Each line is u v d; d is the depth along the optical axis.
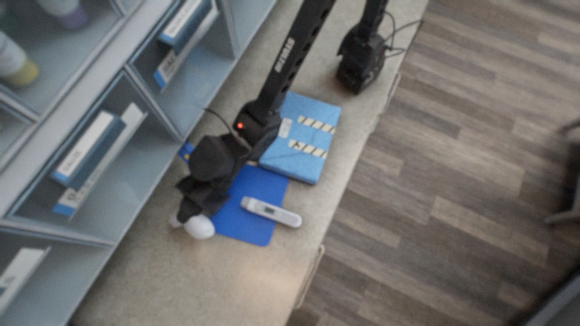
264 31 0.951
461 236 1.685
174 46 0.404
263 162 0.776
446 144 1.854
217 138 0.577
